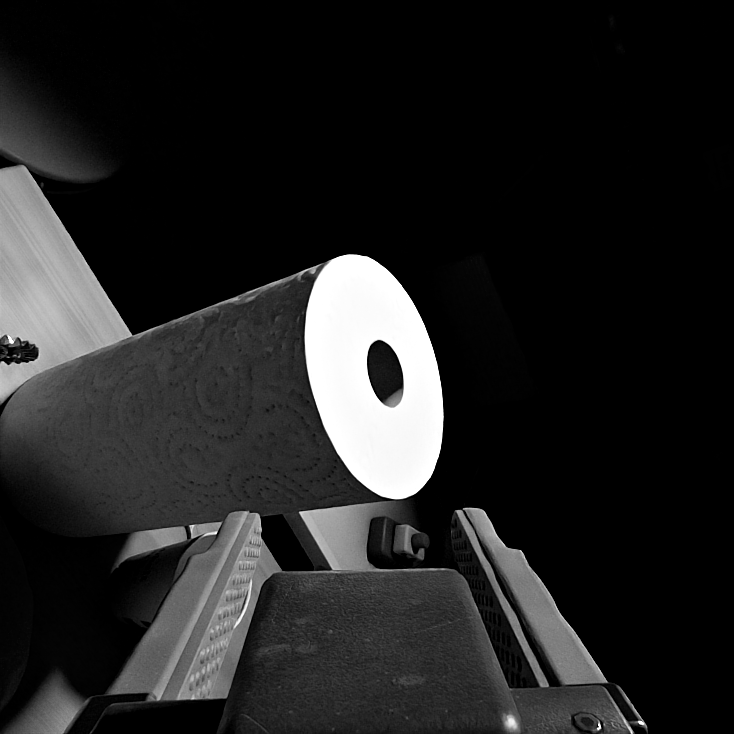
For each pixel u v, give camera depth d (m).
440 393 0.368
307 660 0.066
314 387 0.256
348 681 0.063
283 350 0.265
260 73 2.056
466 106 3.285
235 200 1.790
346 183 2.422
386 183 2.755
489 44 3.094
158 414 0.306
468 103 3.274
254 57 2.046
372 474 0.281
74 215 1.304
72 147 0.781
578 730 0.085
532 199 1.984
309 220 2.118
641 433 3.451
